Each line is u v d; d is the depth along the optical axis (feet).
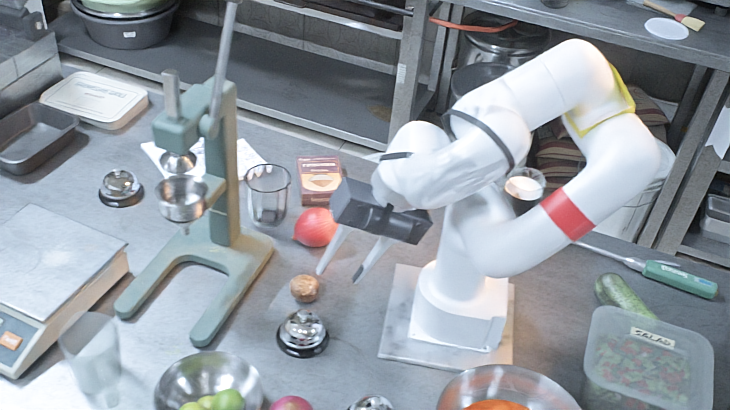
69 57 11.354
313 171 4.801
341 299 4.122
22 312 3.608
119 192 4.523
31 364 3.650
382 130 9.850
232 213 4.126
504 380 3.551
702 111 7.402
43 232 4.027
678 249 8.652
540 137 9.313
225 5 11.554
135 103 5.242
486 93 3.091
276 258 4.327
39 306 3.638
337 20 8.821
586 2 7.681
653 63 9.448
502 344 3.916
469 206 3.352
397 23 8.549
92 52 10.816
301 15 11.111
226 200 4.031
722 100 7.677
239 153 4.969
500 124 2.964
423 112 10.387
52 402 3.498
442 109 10.740
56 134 5.066
